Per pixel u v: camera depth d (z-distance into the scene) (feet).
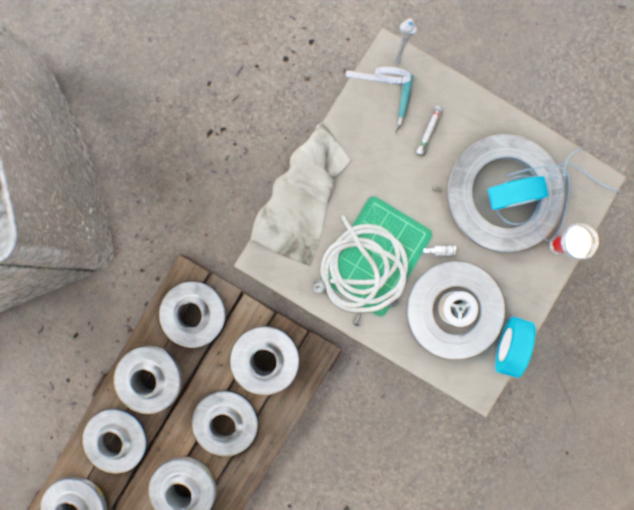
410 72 6.487
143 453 7.881
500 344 6.366
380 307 6.355
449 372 6.428
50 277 7.235
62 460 7.943
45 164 6.543
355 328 6.437
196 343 7.894
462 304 6.319
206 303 7.899
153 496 7.629
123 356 7.969
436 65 6.488
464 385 6.425
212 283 7.988
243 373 7.658
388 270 6.397
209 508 7.626
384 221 6.448
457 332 6.436
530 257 6.450
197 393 7.961
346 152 6.471
